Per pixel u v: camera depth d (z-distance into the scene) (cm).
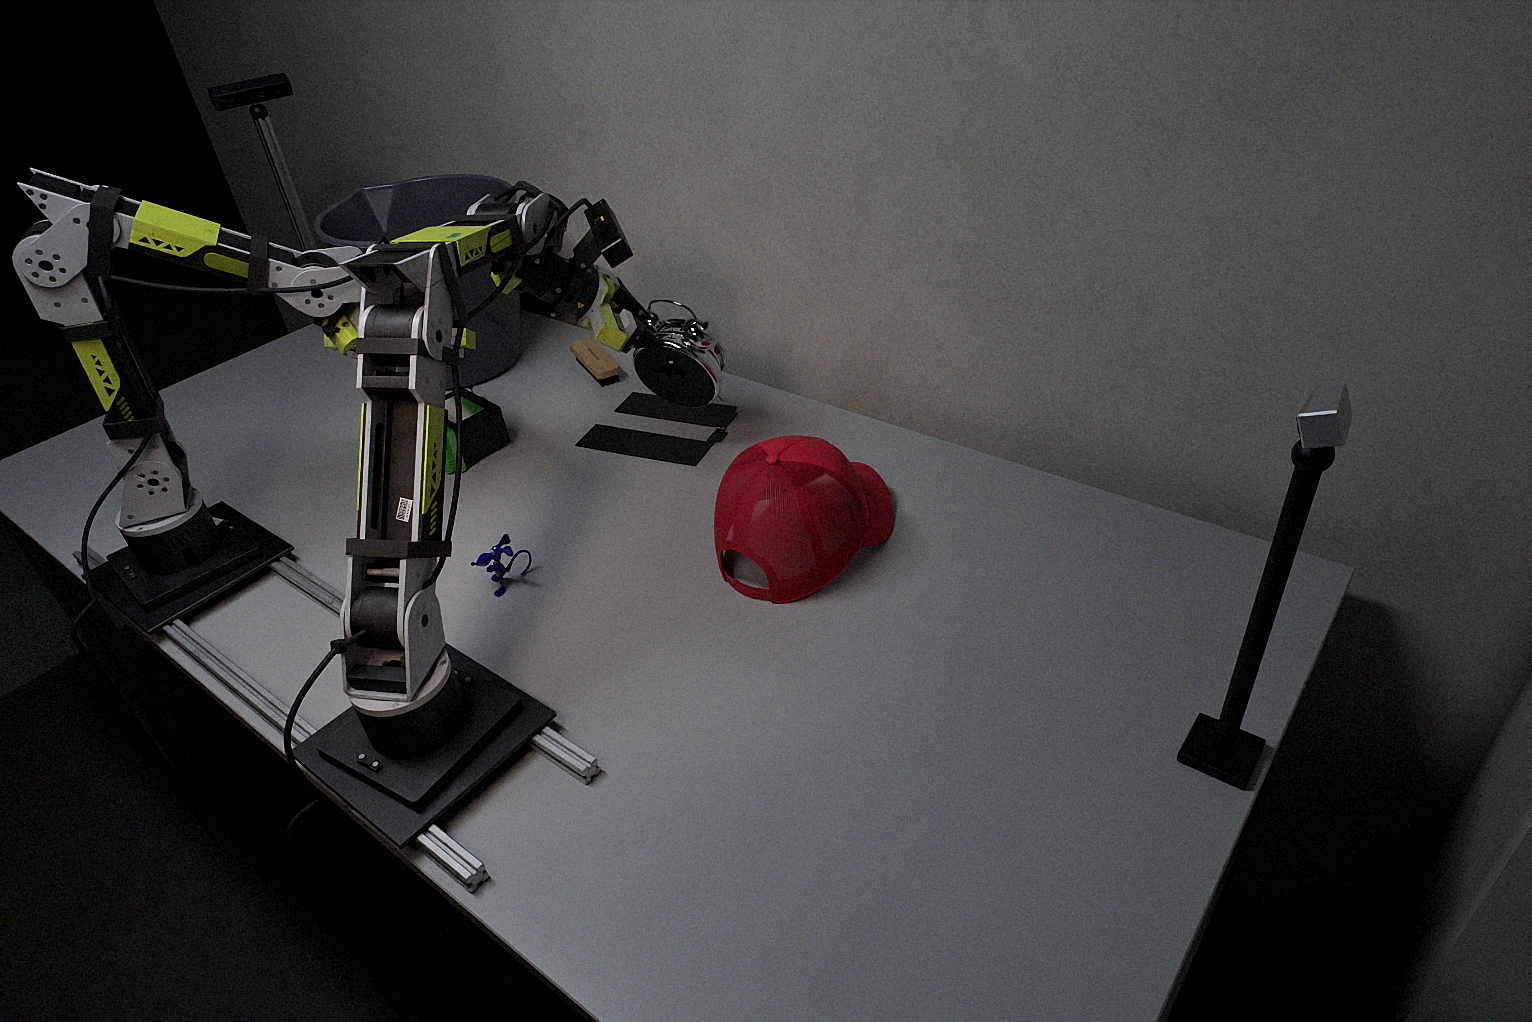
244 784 189.1
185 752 186.7
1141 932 76.1
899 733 93.9
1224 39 93.8
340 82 191.4
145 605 113.3
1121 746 90.6
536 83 156.8
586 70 148.4
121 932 165.2
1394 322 97.3
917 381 139.4
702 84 136.0
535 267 111.7
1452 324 94.2
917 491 125.7
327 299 107.9
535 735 94.8
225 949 161.1
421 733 89.6
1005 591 109.0
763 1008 73.7
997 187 116.4
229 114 226.7
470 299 148.3
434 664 91.7
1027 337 124.4
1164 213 105.8
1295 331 103.6
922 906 79.3
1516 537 100.5
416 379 86.3
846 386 148.7
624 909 81.2
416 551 86.8
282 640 112.1
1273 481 113.8
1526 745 94.1
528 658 106.5
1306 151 94.4
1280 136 95.1
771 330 152.5
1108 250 111.8
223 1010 152.6
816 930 78.4
